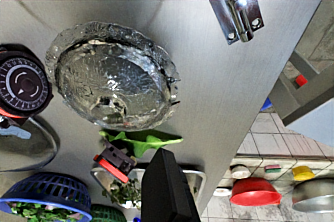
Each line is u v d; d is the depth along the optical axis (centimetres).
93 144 33.1
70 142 33.0
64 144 33.6
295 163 102.4
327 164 101.3
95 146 33.6
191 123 26.9
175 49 18.1
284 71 104.4
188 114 25.4
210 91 22.0
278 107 27.6
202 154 33.7
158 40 17.5
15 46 18.8
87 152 35.5
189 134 29.1
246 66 19.1
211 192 49.2
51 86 22.7
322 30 86.3
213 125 27.0
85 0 15.2
